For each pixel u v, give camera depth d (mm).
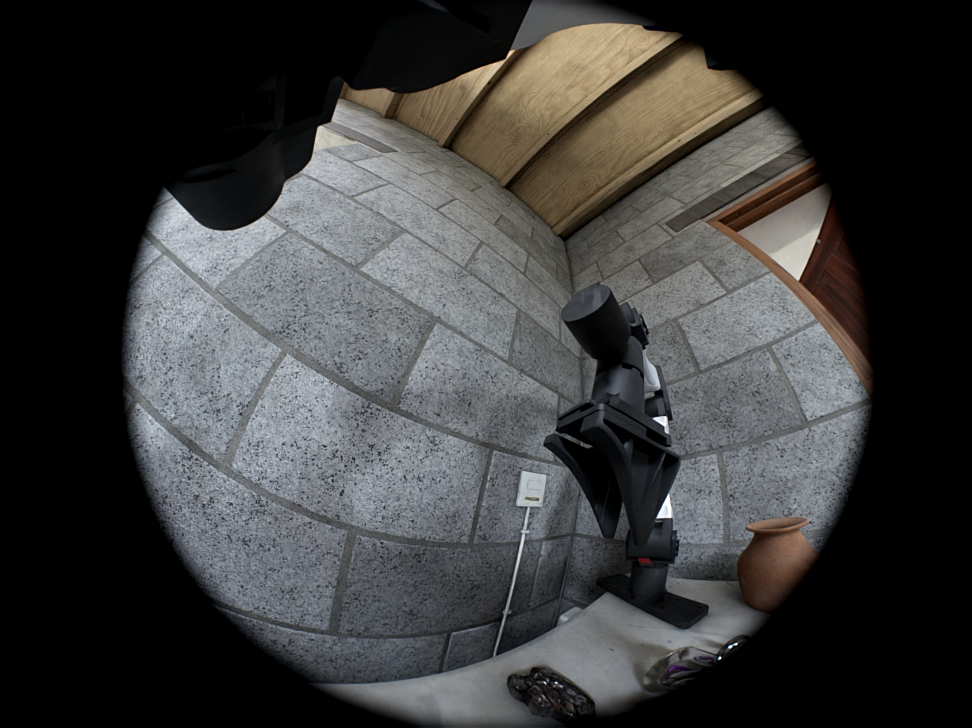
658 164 759
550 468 489
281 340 216
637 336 210
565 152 934
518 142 936
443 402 379
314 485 184
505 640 187
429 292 452
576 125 737
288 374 212
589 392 703
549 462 497
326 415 237
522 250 878
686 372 423
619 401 124
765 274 241
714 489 229
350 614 104
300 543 128
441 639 143
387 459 275
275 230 222
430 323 427
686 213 554
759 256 268
